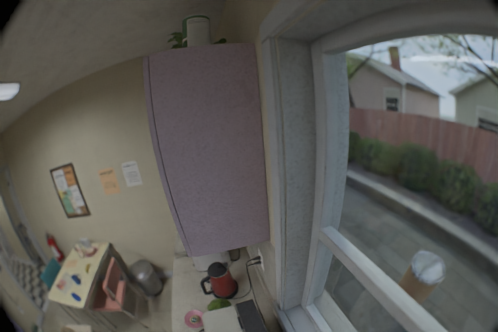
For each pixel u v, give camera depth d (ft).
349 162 16.206
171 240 6.004
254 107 1.629
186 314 2.486
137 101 4.342
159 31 2.847
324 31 0.888
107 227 5.029
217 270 2.903
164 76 1.295
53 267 2.894
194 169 1.634
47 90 2.490
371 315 3.878
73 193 4.193
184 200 1.691
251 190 1.881
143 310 4.546
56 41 1.097
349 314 4.221
